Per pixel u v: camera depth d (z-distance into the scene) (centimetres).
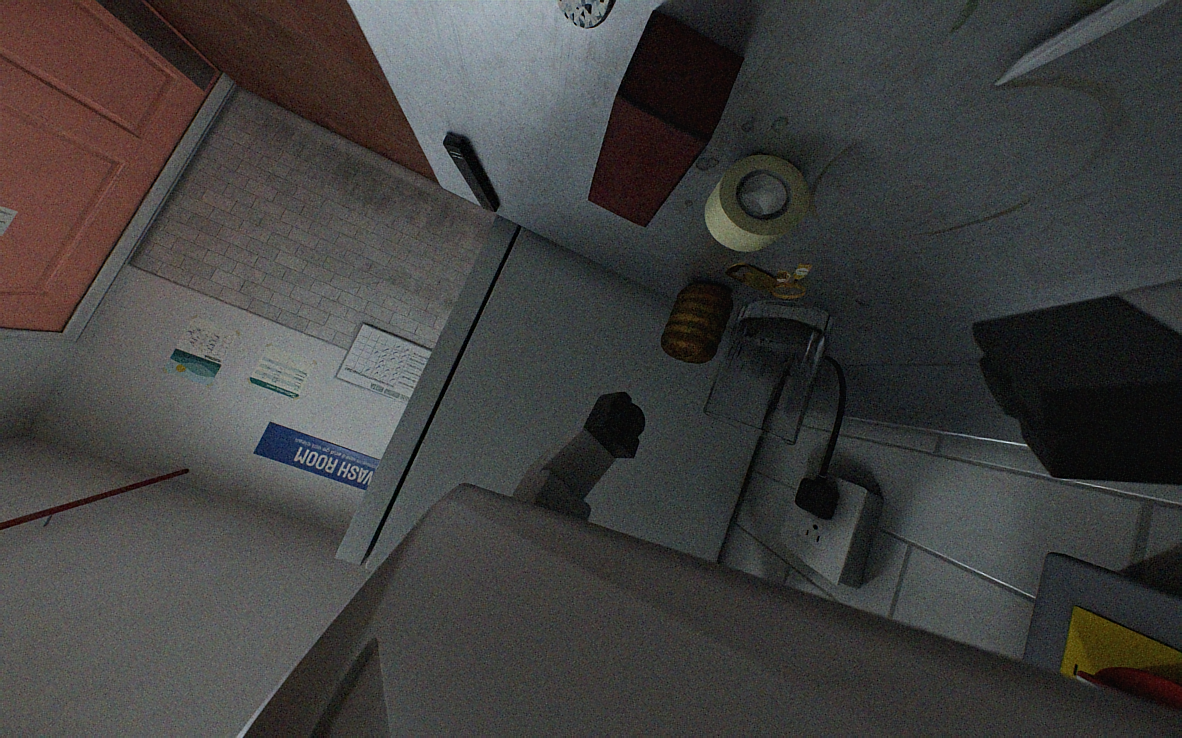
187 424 179.9
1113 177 11.8
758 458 47.2
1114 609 15.6
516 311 39.8
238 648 115.5
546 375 40.1
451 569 6.3
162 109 166.2
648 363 42.5
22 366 156.6
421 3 16.1
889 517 29.7
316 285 194.2
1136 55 9.1
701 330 30.2
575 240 35.4
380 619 6.7
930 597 25.1
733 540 45.4
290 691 6.0
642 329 42.6
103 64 142.9
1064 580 17.1
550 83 17.6
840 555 29.6
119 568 124.8
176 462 178.3
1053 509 21.5
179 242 182.8
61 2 127.3
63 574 115.7
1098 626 15.7
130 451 174.8
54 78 132.8
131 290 178.1
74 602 109.4
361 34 116.1
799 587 34.5
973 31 9.8
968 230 16.0
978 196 14.3
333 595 149.8
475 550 6.2
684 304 32.0
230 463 182.7
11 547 117.2
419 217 206.5
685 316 31.2
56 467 155.9
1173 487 18.1
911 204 15.9
